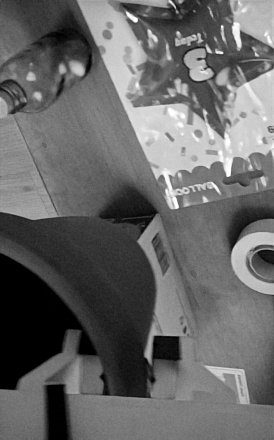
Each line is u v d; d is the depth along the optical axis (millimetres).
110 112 501
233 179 493
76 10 468
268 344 563
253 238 490
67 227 270
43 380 211
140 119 493
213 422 187
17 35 495
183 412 189
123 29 460
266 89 446
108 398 194
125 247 288
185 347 234
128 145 510
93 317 214
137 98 484
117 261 269
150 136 497
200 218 521
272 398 593
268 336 558
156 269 519
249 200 498
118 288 252
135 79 477
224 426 185
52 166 547
